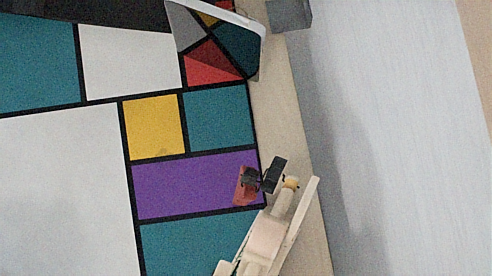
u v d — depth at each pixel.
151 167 0.778
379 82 0.533
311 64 0.847
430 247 0.478
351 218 0.775
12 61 0.794
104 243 0.767
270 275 0.577
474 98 0.346
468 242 0.396
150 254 0.765
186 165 0.778
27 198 0.773
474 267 0.393
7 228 0.769
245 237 0.748
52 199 0.773
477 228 0.377
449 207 0.420
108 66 0.793
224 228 0.769
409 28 0.431
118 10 0.787
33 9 0.783
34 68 0.793
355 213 0.744
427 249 0.486
